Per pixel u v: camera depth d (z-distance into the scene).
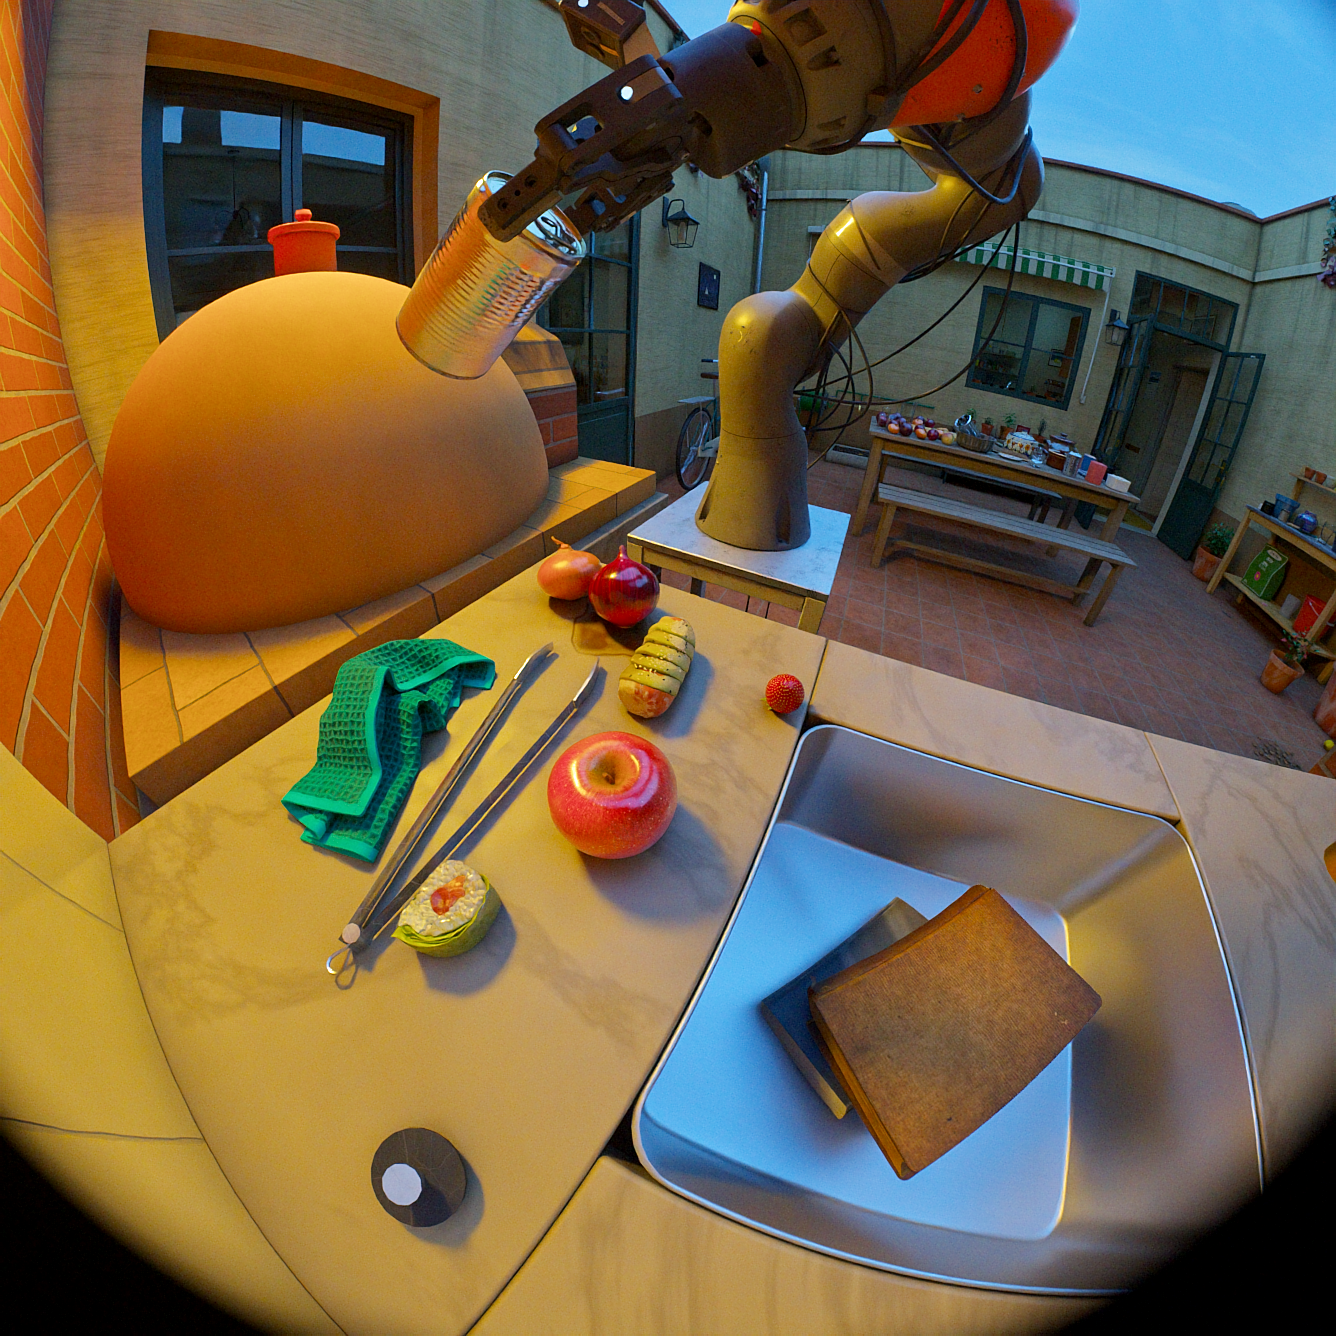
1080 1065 0.116
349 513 0.451
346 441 0.444
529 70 1.260
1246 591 1.578
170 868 0.145
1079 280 2.598
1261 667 1.166
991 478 2.728
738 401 0.654
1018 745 0.288
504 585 0.514
